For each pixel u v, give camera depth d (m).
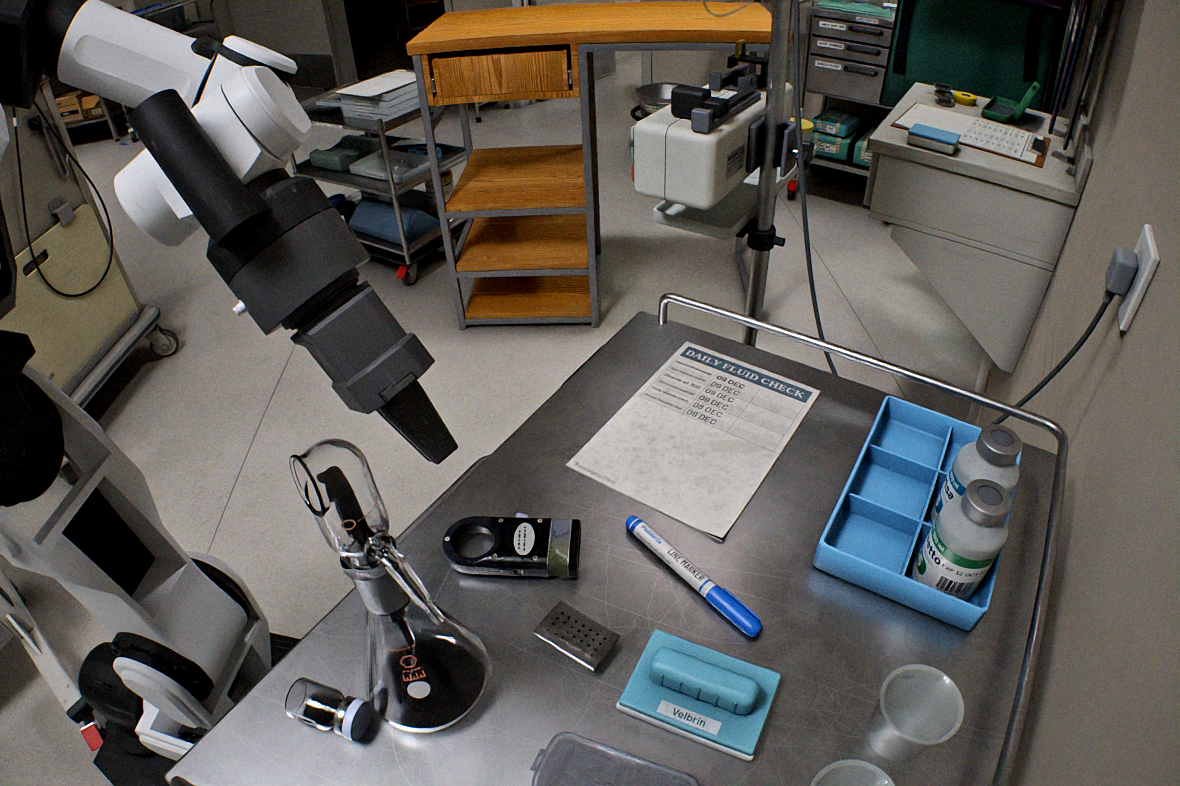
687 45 1.680
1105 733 0.295
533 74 1.753
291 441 1.956
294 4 4.724
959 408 1.920
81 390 1.883
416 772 0.384
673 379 0.658
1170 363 0.406
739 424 0.605
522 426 0.621
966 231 1.224
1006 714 0.381
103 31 0.513
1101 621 0.373
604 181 3.263
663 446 0.590
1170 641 0.269
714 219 0.994
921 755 0.370
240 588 0.841
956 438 0.563
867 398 0.626
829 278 2.502
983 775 0.353
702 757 0.385
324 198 0.416
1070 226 1.093
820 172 3.291
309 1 4.618
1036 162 1.140
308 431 1.987
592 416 0.626
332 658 0.447
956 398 1.955
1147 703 0.265
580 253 2.200
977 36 1.668
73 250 1.848
